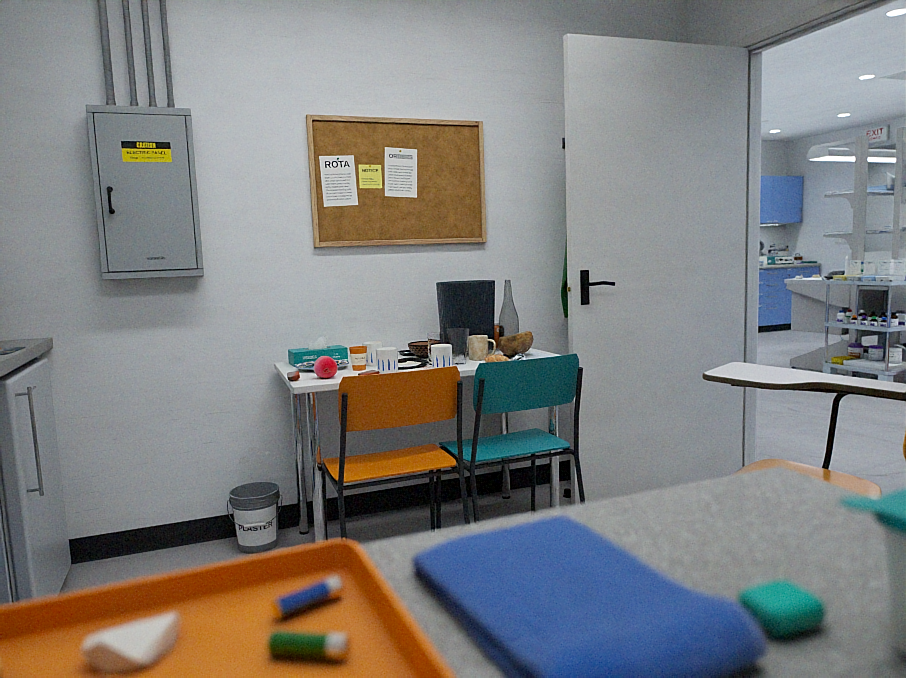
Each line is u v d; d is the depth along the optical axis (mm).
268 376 2861
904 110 7581
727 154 3079
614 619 406
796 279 6209
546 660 364
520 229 3209
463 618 446
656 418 3103
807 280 6096
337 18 2813
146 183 2531
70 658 421
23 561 2015
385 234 2964
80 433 2627
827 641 413
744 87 3071
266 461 2894
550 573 471
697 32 3355
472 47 3033
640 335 3029
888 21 4498
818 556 526
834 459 3607
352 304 2958
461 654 414
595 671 352
